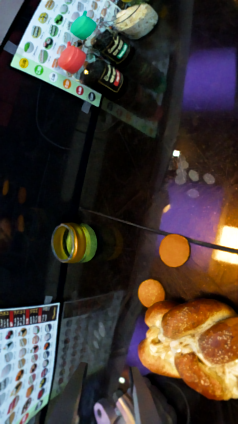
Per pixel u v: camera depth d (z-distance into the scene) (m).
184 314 0.254
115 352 0.366
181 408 0.269
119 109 0.478
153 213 0.384
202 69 0.375
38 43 0.380
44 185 0.444
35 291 0.437
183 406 0.268
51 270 0.468
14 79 0.368
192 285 0.317
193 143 0.363
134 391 0.143
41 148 0.431
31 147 0.415
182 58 0.405
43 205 0.446
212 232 0.318
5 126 0.370
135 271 0.382
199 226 0.332
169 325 0.255
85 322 0.426
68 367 0.430
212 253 0.311
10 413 0.379
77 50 0.375
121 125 0.465
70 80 0.449
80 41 0.452
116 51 0.445
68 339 0.447
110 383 0.354
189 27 0.406
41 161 0.434
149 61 0.453
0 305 0.370
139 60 0.472
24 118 0.397
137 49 0.483
